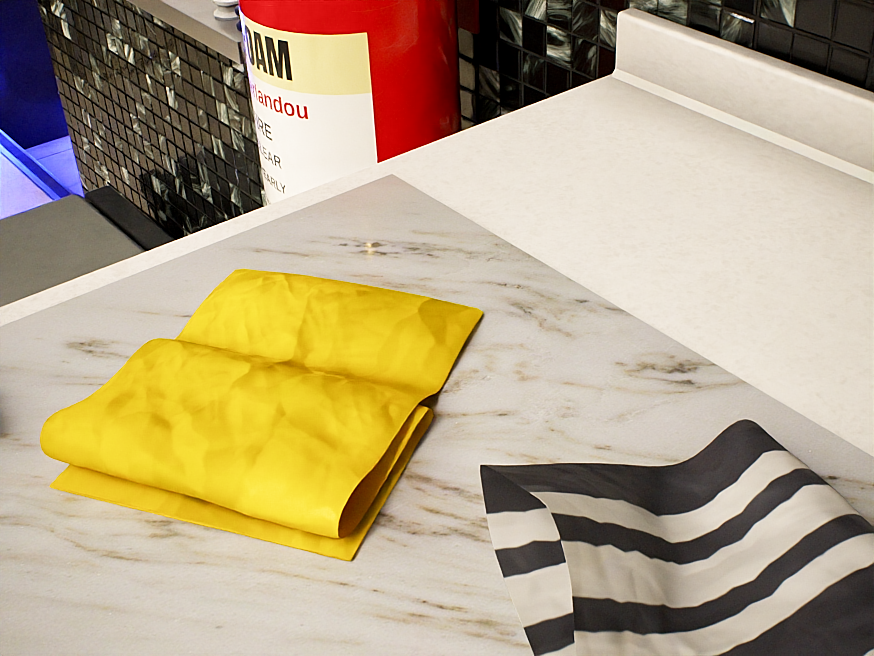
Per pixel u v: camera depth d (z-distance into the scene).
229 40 1.006
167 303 0.559
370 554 0.421
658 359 0.507
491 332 0.529
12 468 0.468
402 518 0.436
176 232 1.545
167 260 0.593
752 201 0.616
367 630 0.393
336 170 0.809
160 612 0.404
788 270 0.561
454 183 0.646
